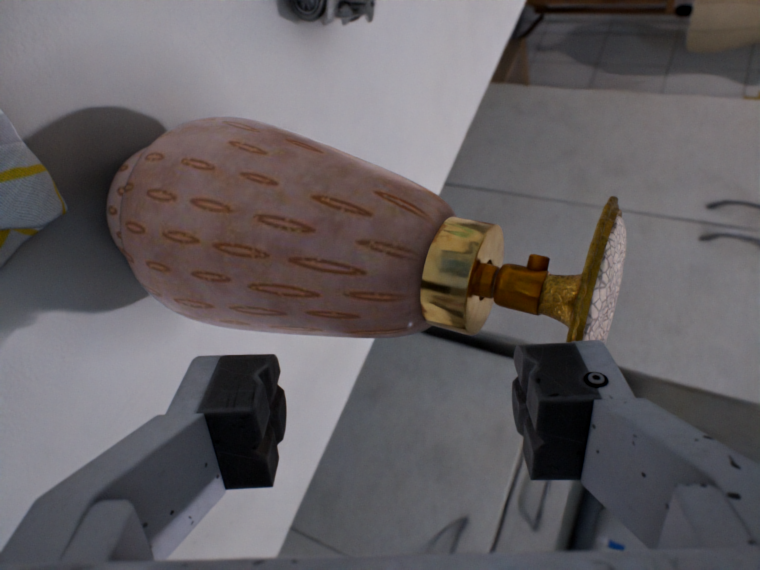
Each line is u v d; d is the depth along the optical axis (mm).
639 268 1425
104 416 190
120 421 197
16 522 170
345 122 282
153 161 147
